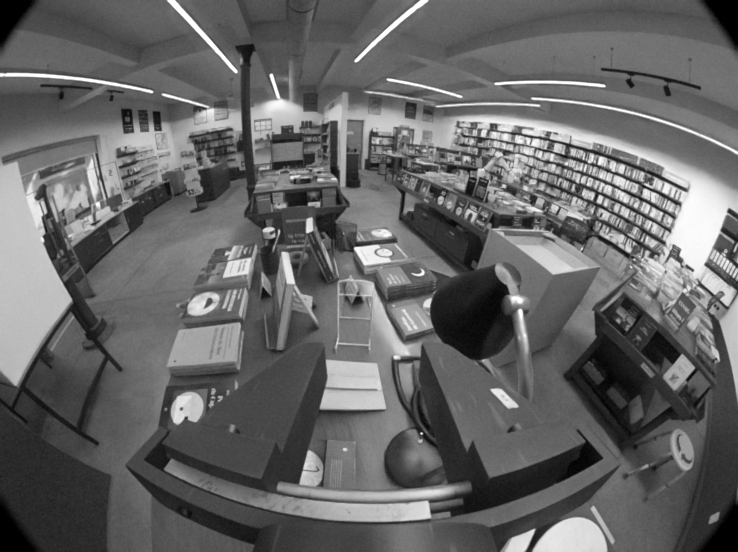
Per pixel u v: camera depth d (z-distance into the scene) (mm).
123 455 617
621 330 861
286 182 2406
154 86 2955
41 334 401
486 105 6233
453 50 2737
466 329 202
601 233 3516
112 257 2510
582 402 1128
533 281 1156
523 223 2086
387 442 394
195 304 618
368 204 4676
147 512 423
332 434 403
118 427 743
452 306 215
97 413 730
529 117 4854
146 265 2374
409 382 520
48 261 507
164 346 1403
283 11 1746
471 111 7003
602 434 864
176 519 174
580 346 1601
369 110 7730
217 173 5107
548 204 3163
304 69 4655
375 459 362
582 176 3783
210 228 3446
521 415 60
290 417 65
